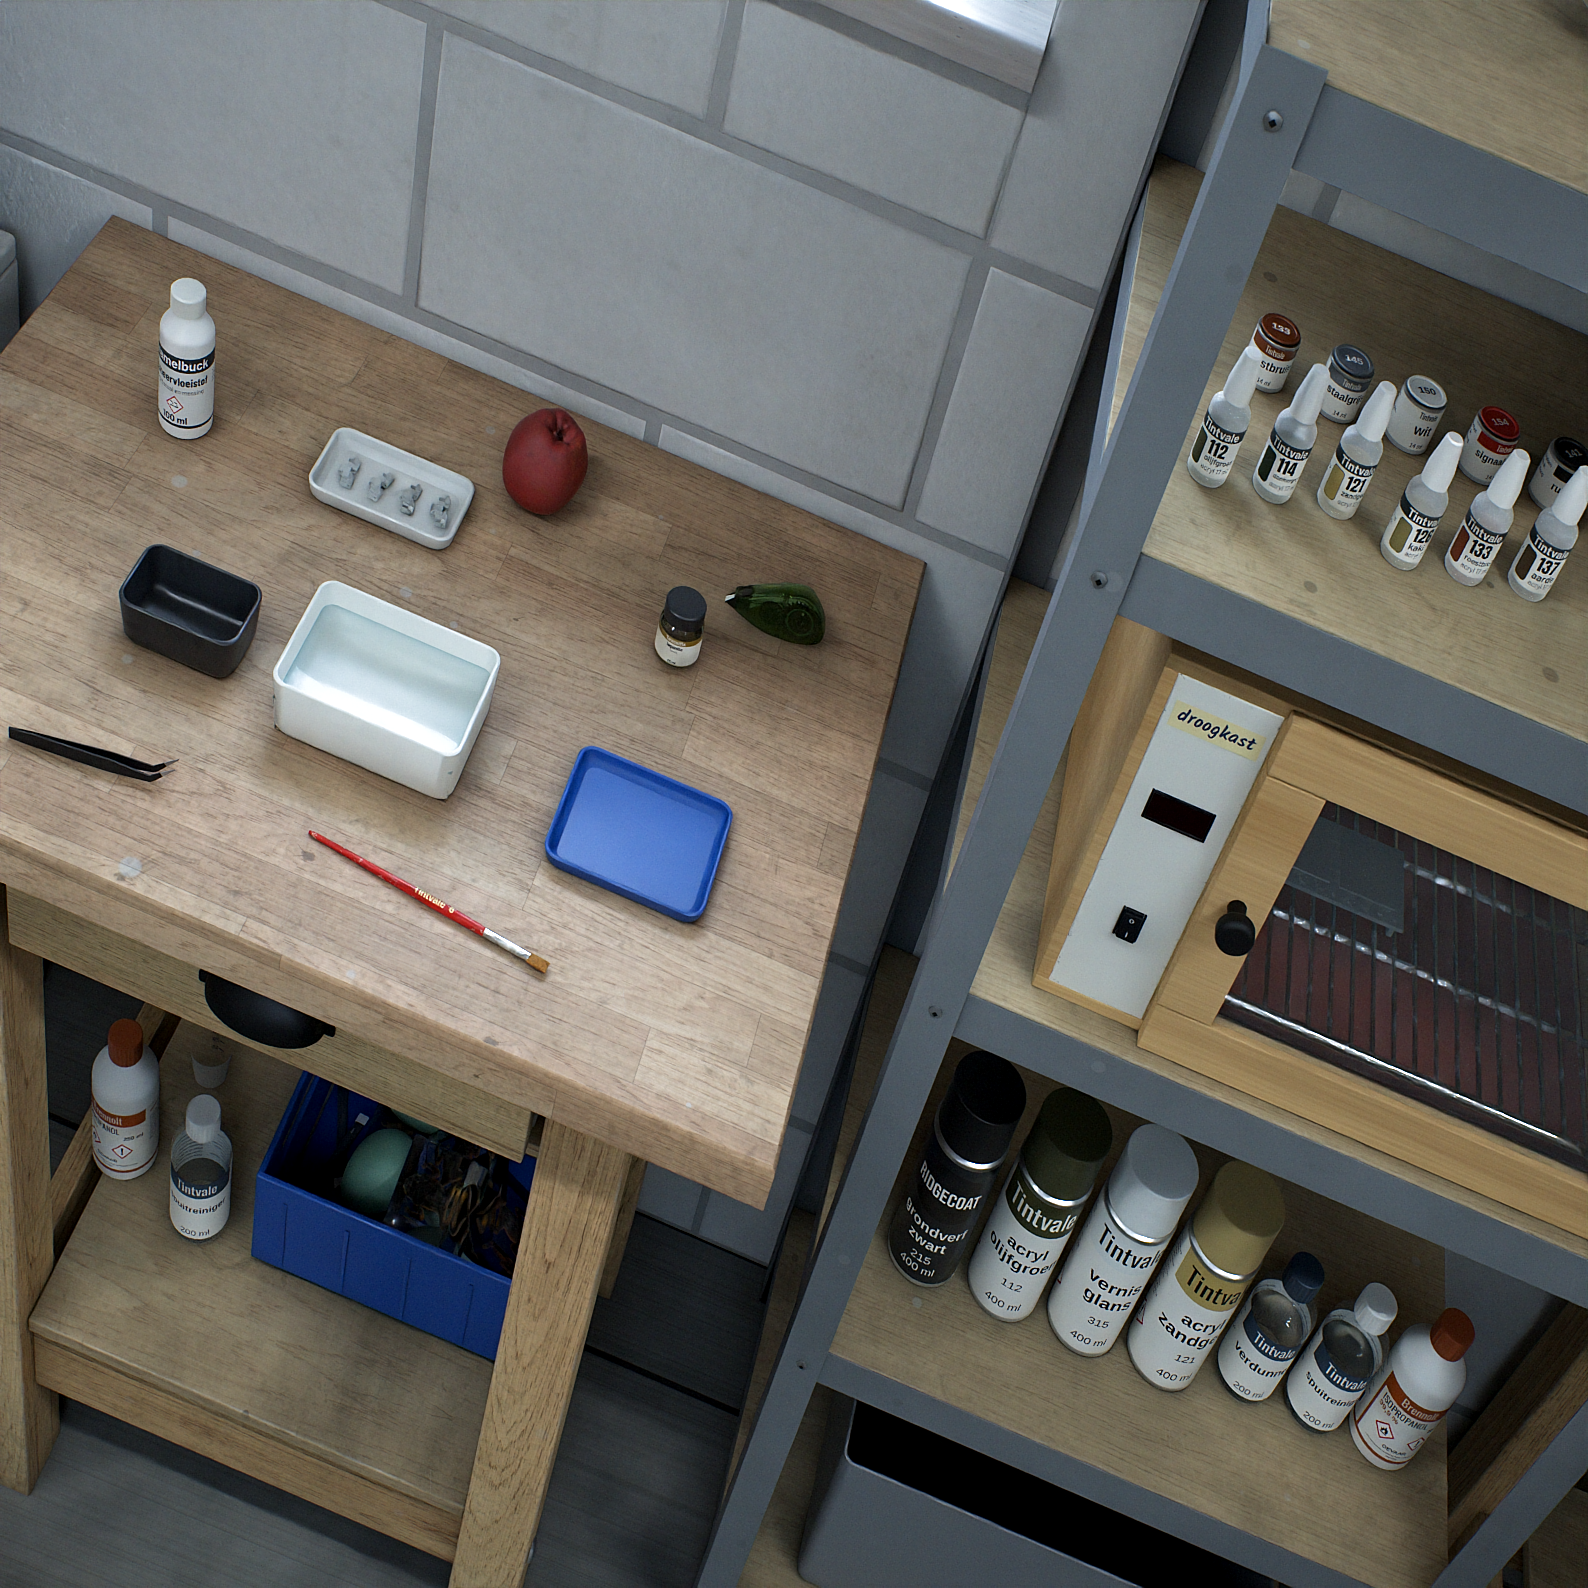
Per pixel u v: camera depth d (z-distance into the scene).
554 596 1.554
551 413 1.572
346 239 1.659
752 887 1.428
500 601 1.536
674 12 1.477
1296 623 1.158
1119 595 1.174
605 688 1.509
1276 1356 1.688
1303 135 0.995
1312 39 1.002
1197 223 1.034
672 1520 2.097
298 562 1.508
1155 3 1.385
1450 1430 2.165
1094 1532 2.067
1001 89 1.447
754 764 1.500
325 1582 1.972
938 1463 2.070
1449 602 1.201
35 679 1.380
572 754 1.461
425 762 1.378
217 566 1.485
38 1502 1.950
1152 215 1.382
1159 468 1.120
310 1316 1.848
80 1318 1.793
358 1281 1.835
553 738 1.466
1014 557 1.624
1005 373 1.576
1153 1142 1.623
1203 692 1.233
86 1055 2.250
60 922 1.424
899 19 1.409
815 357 1.610
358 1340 1.845
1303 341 1.334
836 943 1.979
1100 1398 1.709
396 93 1.572
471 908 1.356
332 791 1.386
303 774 1.388
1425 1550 1.699
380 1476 1.781
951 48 1.411
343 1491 1.830
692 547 1.627
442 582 1.533
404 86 1.567
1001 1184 1.815
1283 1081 1.384
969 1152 1.618
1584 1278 1.401
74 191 1.700
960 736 1.786
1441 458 1.167
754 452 1.679
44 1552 1.923
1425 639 1.173
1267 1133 1.398
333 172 1.626
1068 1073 1.414
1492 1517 1.571
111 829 1.321
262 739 1.398
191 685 1.411
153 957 1.420
